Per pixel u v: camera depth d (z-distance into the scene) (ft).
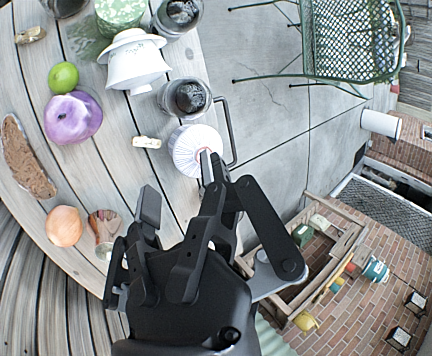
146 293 0.251
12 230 0.847
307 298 3.299
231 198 0.329
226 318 0.196
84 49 0.664
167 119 1.122
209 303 0.220
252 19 2.765
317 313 3.965
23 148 0.635
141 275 0.278
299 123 4.693
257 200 0.279
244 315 0.198
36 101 0.623
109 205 1.120
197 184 1.448
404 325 2.277
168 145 1.120
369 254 4.152
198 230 0.283
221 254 0.342
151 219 0.456
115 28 0.582
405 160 7.809
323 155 6.179
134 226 0.408
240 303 0.204
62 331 0.794
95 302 1.594
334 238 5.685
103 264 1.244
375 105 8.622
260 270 0.236
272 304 4.649
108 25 0.543
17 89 0.515
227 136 3.629
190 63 1.036
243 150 3.992
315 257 5.580
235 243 0.350
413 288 2.979
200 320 0.209
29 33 0.374
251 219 0.265
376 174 10.464
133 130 1.033
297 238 5.051
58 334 0.728
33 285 0.809
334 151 6.657
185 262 0.259
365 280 4.167
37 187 0.753
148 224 0.444
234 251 0.344
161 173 1.250
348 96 5.891
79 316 1.147
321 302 4.206
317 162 6.089
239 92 3.358
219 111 3.311
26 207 0.762
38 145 0.719
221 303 0.213
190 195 1.454
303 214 5.438
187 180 1.385
